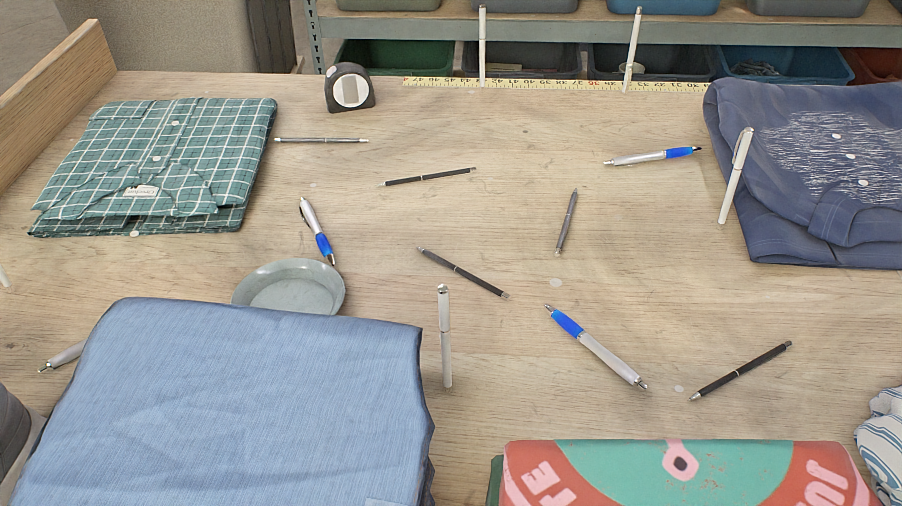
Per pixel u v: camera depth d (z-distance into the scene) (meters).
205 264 0.819
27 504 0.429
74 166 0.924
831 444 0.507
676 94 1.084
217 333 0.529
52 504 0.427
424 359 0.704
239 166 0.915
